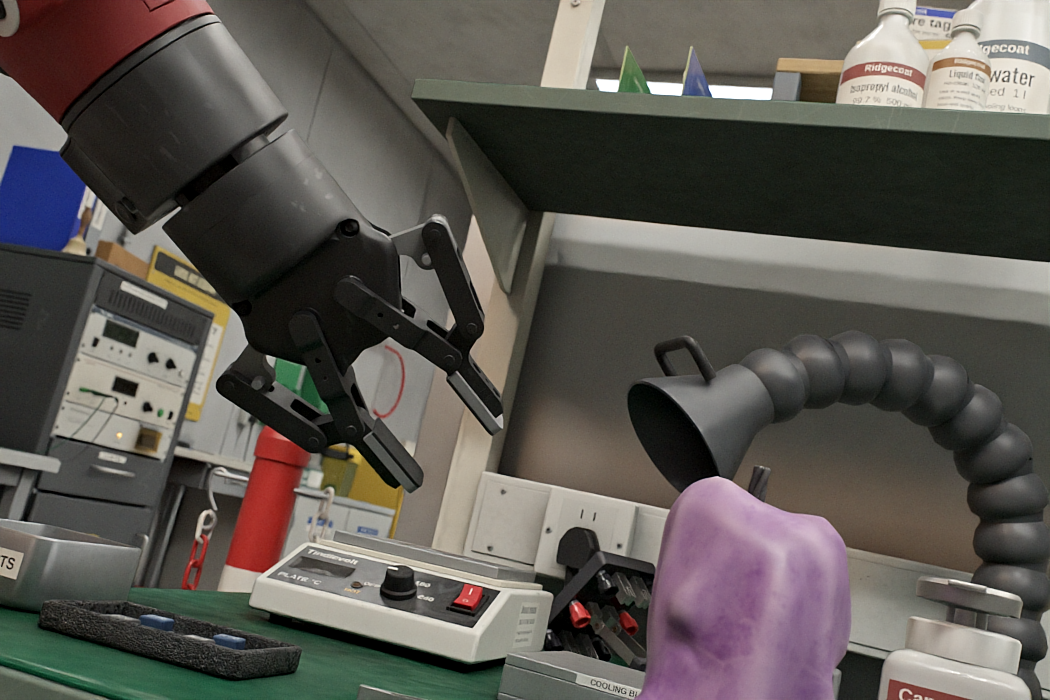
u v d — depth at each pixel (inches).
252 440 192.34
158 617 19.55
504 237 43.08
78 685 14.60
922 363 32.18
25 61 16.97
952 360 33.07
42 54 16.79
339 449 204.68
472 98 35.67
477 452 43.42
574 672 21.07
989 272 41.58
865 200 36.43
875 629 36.81
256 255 17.86
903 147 31.92
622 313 45.71
